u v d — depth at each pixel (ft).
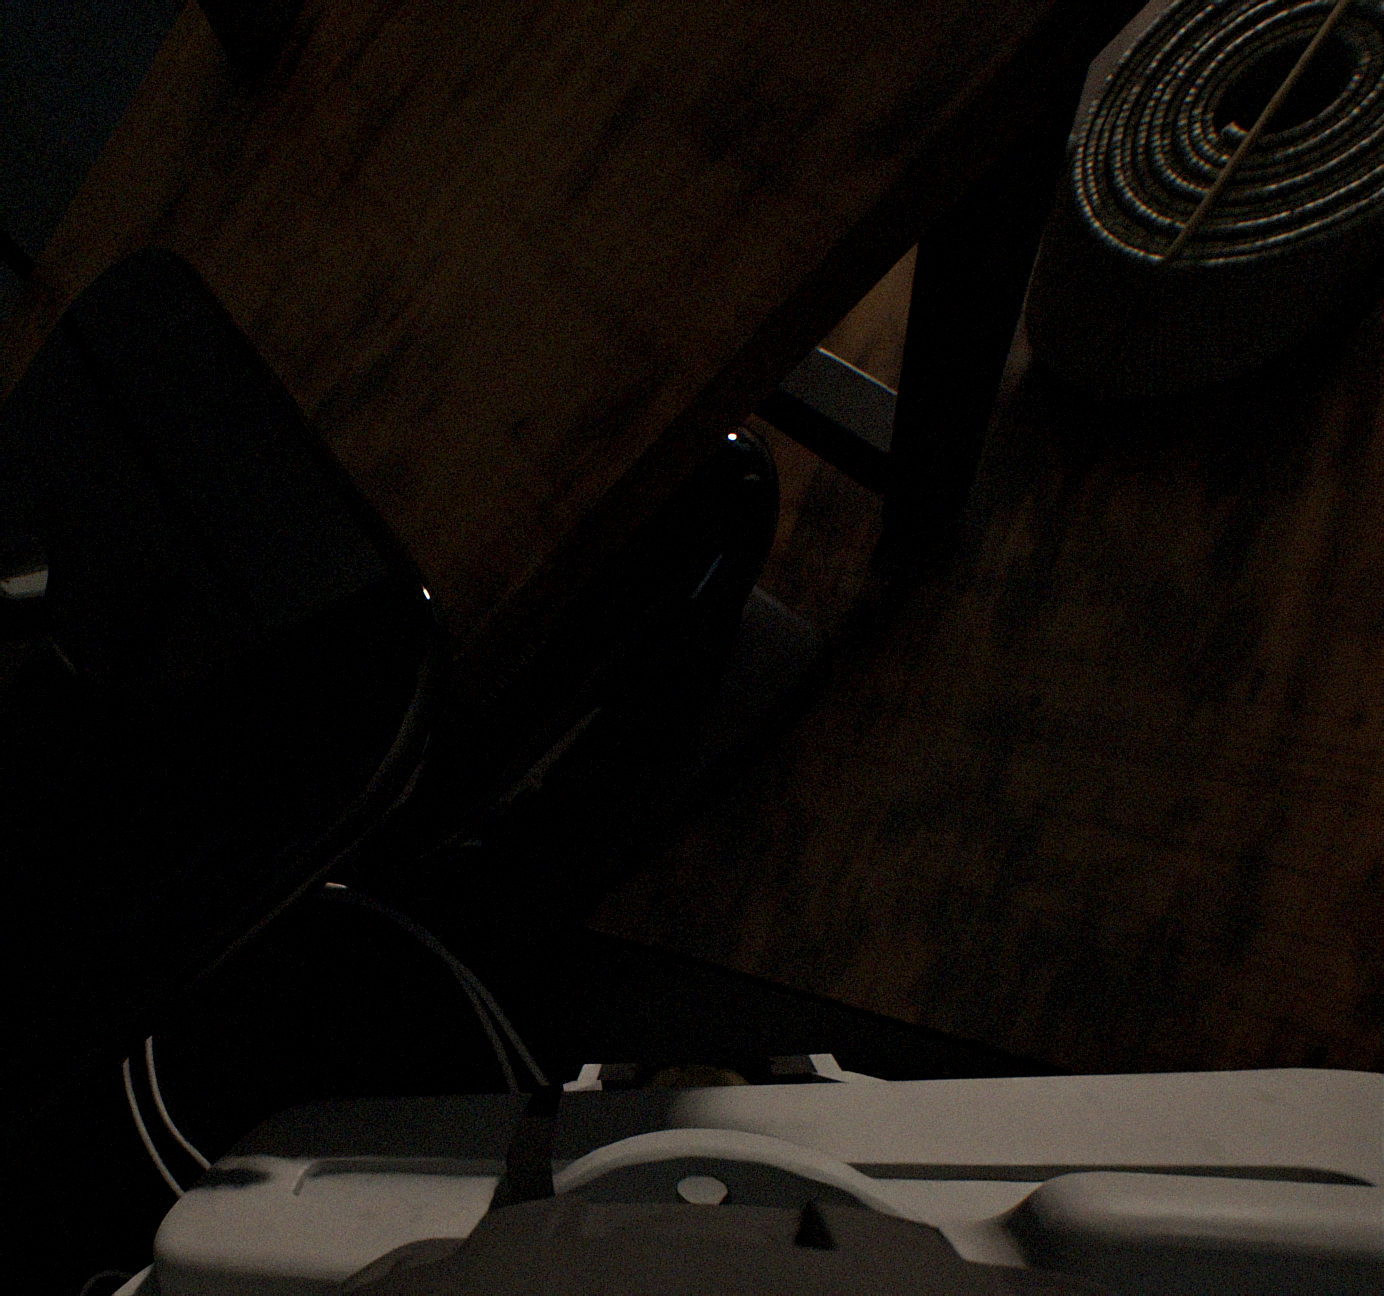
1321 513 0.548
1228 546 0.571
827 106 0.363
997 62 0.328
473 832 0.682
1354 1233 0.210
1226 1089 0.363
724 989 0.715
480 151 0.468
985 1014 0.612
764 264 0.369
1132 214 0.512
